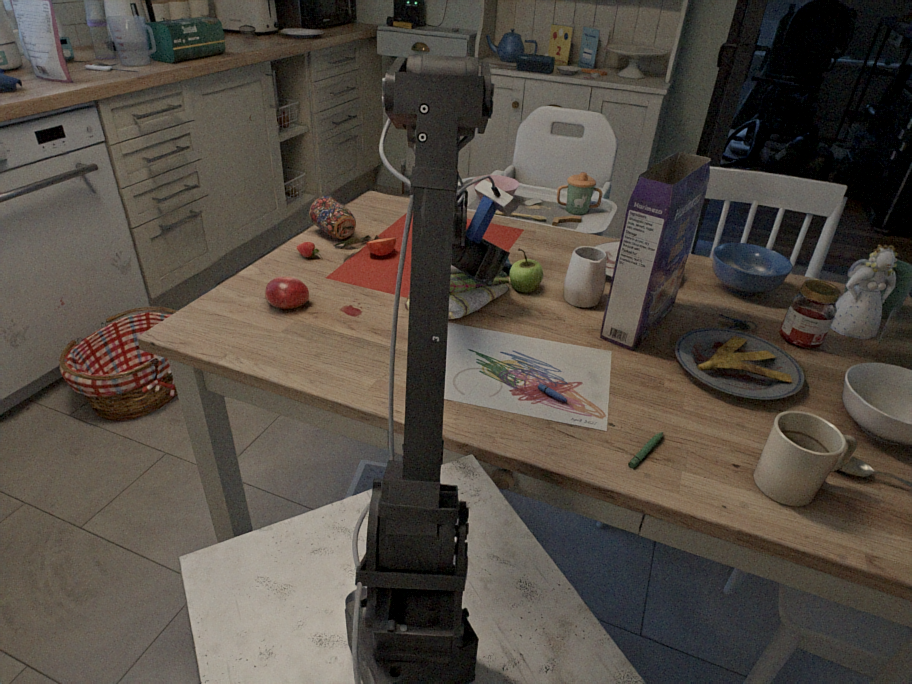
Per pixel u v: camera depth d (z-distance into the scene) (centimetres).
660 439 84.6
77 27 233.3
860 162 383.7
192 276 250.8
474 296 111.4
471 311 110.4
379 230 141.2
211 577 65.1
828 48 454.4
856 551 70.8
